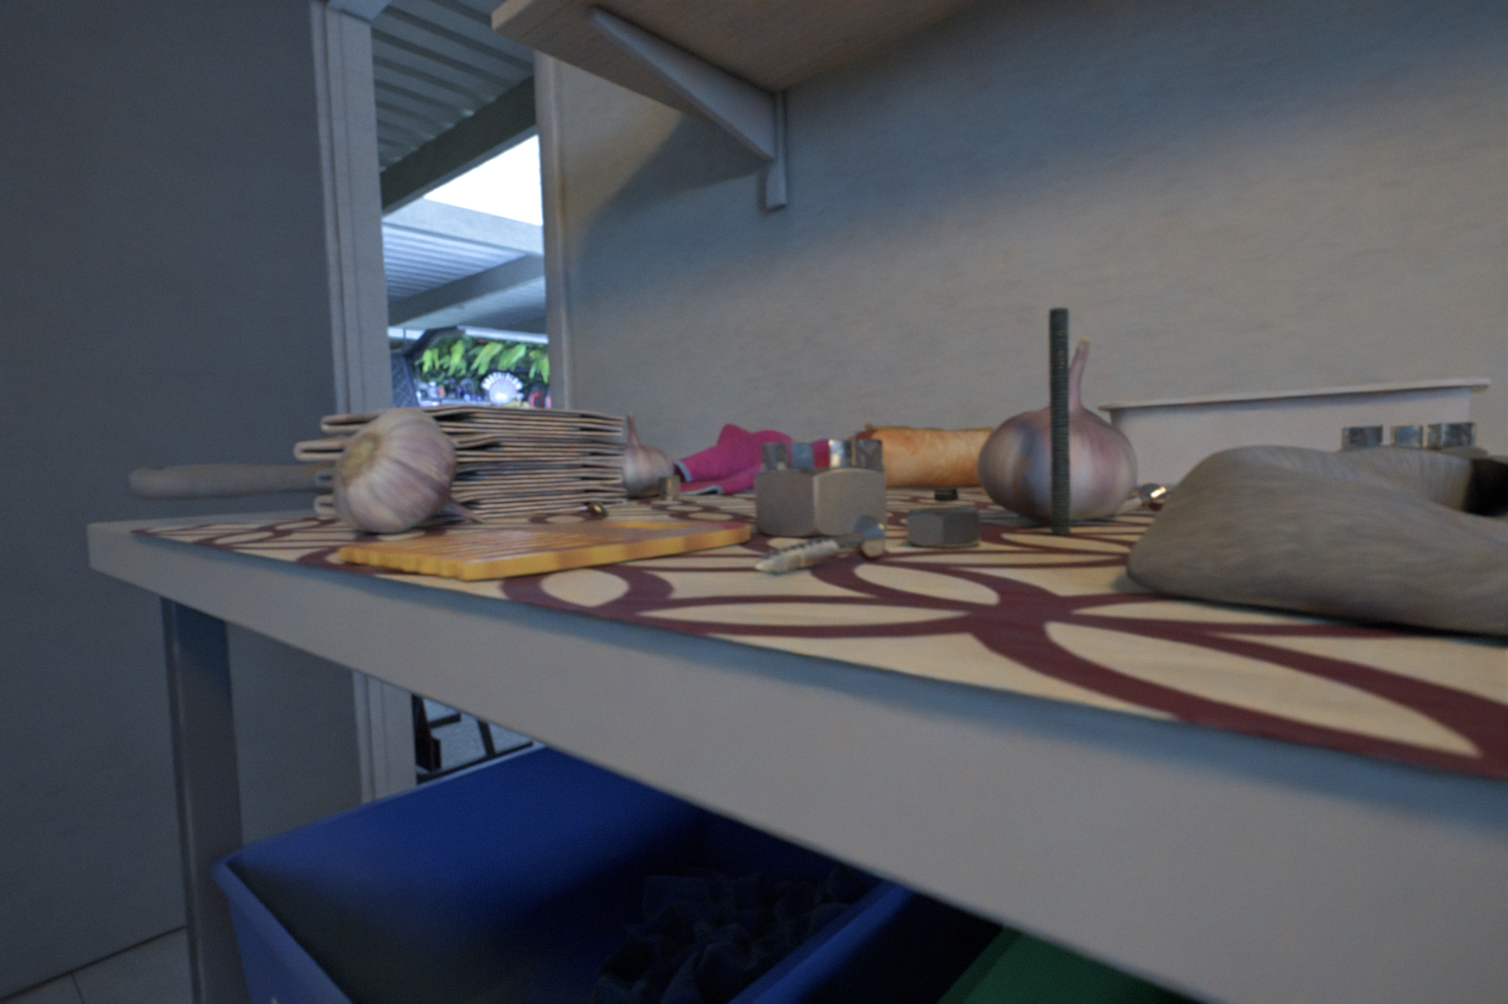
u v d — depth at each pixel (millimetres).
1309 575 116
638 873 813
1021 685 91
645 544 219
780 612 139
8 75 1374
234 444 1647
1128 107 649
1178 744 83
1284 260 585
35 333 1405
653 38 744
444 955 657
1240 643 107
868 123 815
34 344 1404
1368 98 546
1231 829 80
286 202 1718
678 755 137
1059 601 141
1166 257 638
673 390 1042
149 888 1545
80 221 1451
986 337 745
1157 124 636
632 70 812
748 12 714
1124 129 652
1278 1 577
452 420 444
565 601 158
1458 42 514
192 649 535
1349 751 70
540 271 5909
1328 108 562
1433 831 69
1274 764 77
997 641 113
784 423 918
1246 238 600
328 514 492
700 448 1015
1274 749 77
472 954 675
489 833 695
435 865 657
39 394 1410
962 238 754
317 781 1783
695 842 875
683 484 667
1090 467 262
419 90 3365
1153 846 85
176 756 544
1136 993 560
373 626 220
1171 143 630
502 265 6254
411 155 4017
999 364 738
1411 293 538
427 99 3481
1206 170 615
